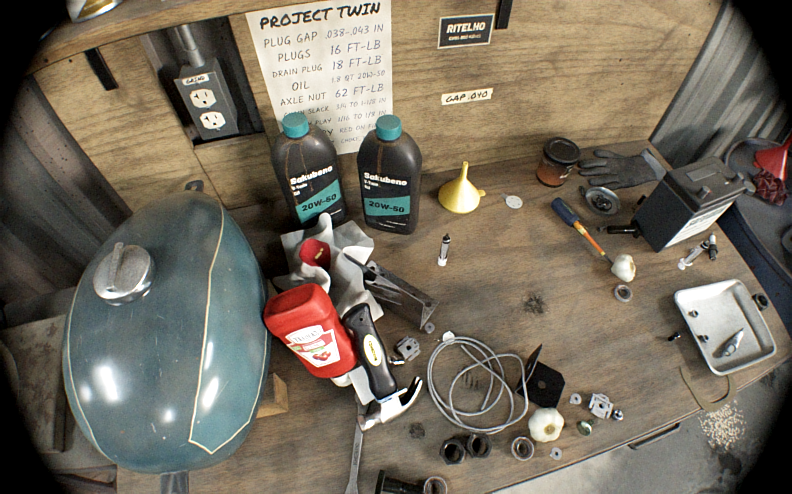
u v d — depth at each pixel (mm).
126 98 492
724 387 527
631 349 570
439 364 560
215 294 392
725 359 549
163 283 376
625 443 492
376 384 489
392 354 569
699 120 934
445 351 571
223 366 369
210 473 470
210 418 354
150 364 336
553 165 720
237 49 533
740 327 581
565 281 641
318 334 457
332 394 535
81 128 504
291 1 325
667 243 644
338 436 503
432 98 634
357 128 648
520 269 655
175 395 336
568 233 700
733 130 1005
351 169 724
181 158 604
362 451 492
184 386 341
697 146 995
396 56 555
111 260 365
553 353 569
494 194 756
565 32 580
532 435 483
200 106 509
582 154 828
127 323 349
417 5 497
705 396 521
